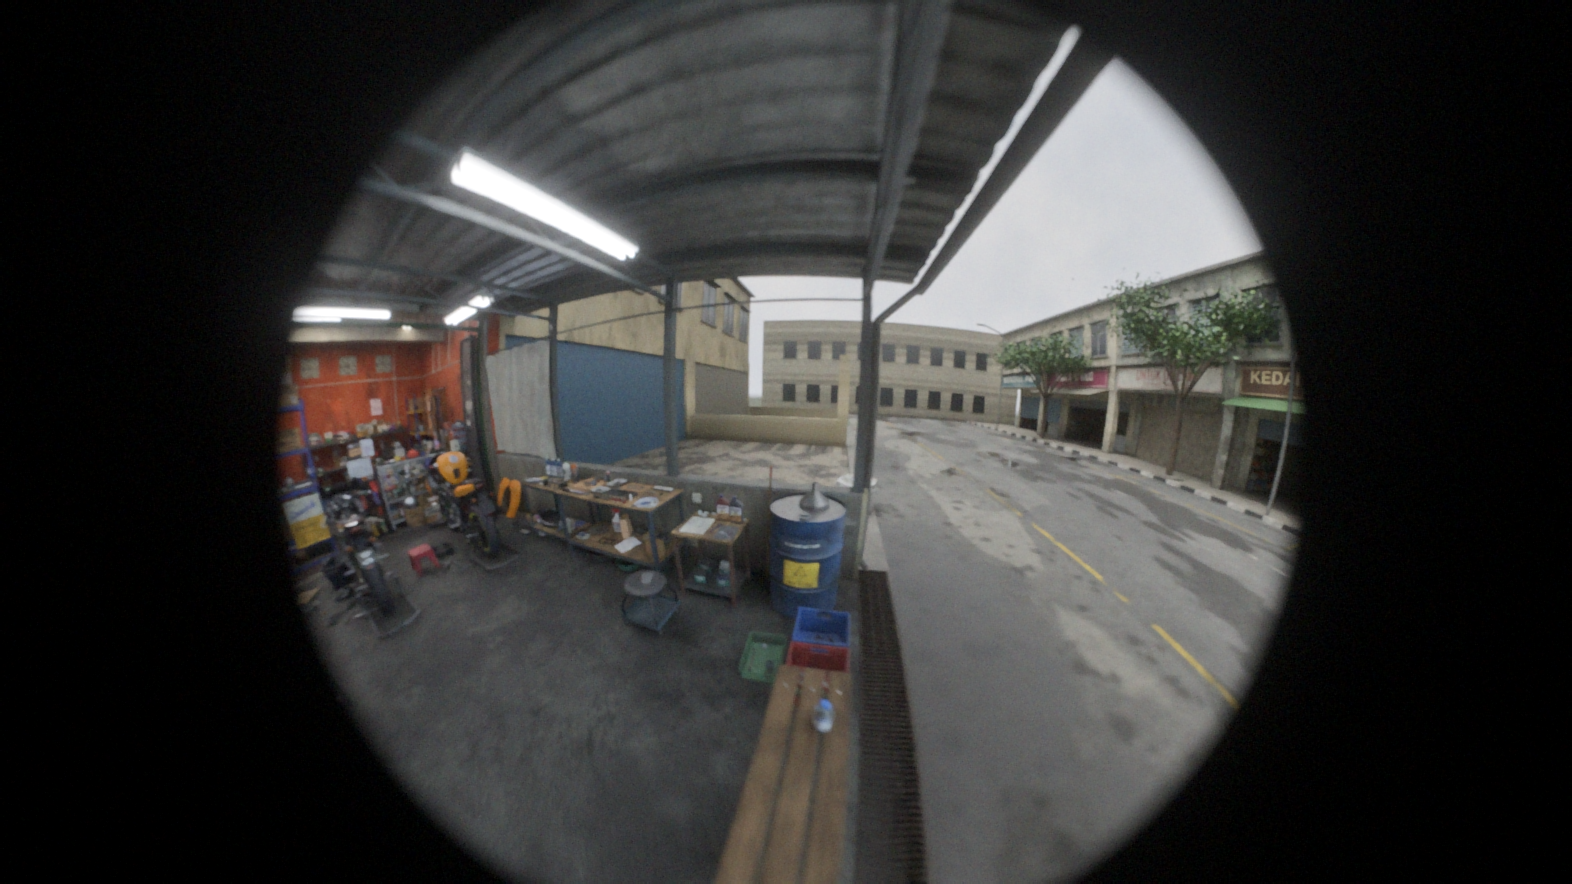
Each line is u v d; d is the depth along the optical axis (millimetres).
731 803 752
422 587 1405
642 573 1919
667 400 2561
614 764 821
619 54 345
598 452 6013
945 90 489
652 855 455
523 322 3592
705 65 471
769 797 587
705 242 1911
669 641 1733
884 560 2905
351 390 2007
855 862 490
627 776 781
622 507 2199
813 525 1884
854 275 2434
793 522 1903
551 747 785
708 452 8060
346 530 717
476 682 926
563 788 611
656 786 770
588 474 2908
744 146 909
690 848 521
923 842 527
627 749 920
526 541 2662
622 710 1138
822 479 5811
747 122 759
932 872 389
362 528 813
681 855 484
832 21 302
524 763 639
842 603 2252
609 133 716
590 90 452
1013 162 622
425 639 982
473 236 1092
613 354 6163
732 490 2596
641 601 2002
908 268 2092
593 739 916
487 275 1745
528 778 579
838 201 1337
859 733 1130
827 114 702
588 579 2257
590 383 5563
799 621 1911
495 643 1266
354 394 2087
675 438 2685
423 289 1485
